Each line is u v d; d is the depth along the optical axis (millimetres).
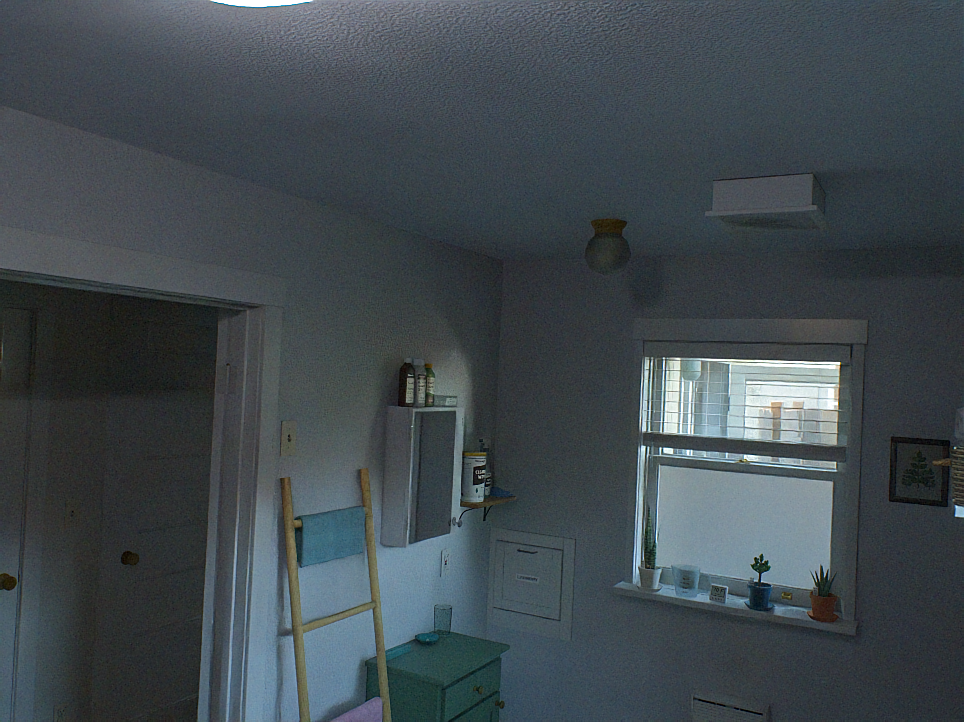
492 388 3876
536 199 2573
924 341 3053
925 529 3028
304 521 2683
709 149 1949
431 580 3469
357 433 3007
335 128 1919
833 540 3242
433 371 3433
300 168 2316
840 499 3236
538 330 3828
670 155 2014
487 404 3840
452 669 3032
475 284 3710
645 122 1771
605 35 1338
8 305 3199
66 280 2011
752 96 1584
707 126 1778
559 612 3703
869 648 3102
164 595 3918
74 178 2017
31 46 1499
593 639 3637
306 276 2746
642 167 2137
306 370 2760
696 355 3436
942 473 2996
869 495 3123
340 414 2920
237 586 2573
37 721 3374
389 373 3166
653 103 1649
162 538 3883
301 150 2125
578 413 3714
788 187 2136
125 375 3682
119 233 2129
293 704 2755
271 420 2601
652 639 3508
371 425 3078
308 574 2800
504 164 2171
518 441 3856
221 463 2633
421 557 3397
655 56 1414
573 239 3262
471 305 3685
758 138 1846
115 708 3690
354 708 2796
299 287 2718
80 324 3485
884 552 3090
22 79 1680
